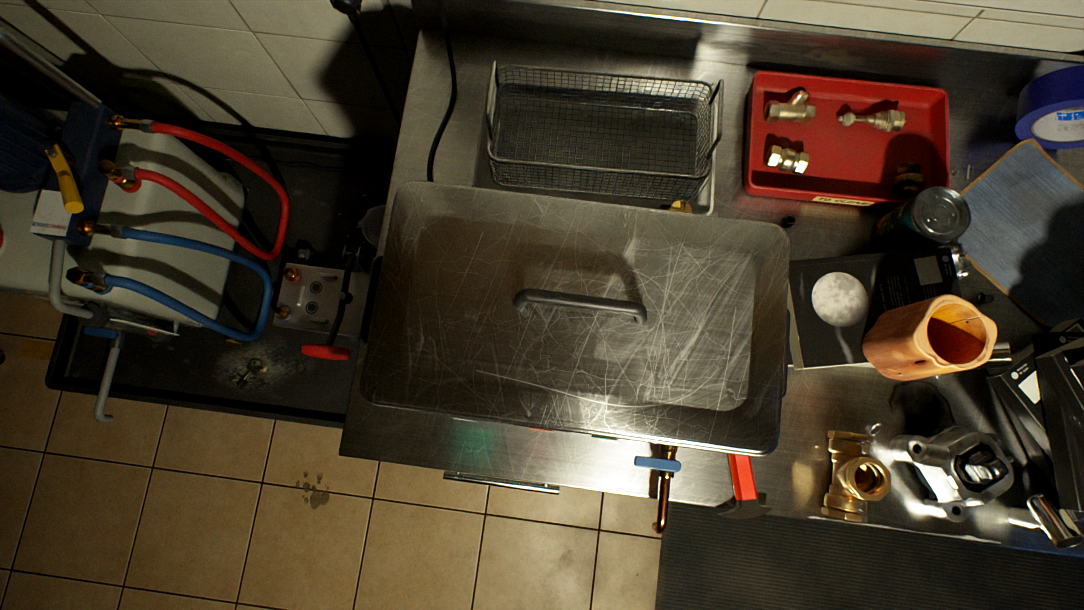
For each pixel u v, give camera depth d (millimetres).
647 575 1554
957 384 771
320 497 1597
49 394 1657
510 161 733
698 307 493
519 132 837
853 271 716
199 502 1599
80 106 917
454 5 815
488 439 762
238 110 1246
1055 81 754
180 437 1632
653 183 821
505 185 808
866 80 853
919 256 719
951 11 731
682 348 487
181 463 1619
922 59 798
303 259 1211
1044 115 771
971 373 773
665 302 495
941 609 1529
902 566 1550
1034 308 786
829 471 751
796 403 768
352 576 1560
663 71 859
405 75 1031
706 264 500
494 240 506
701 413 477
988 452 679
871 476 704
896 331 640
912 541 1561
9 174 915
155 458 1623
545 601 1545
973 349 617
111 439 1632
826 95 843
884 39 775
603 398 480
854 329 704
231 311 1235
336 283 1172
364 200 1279
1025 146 825
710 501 746
